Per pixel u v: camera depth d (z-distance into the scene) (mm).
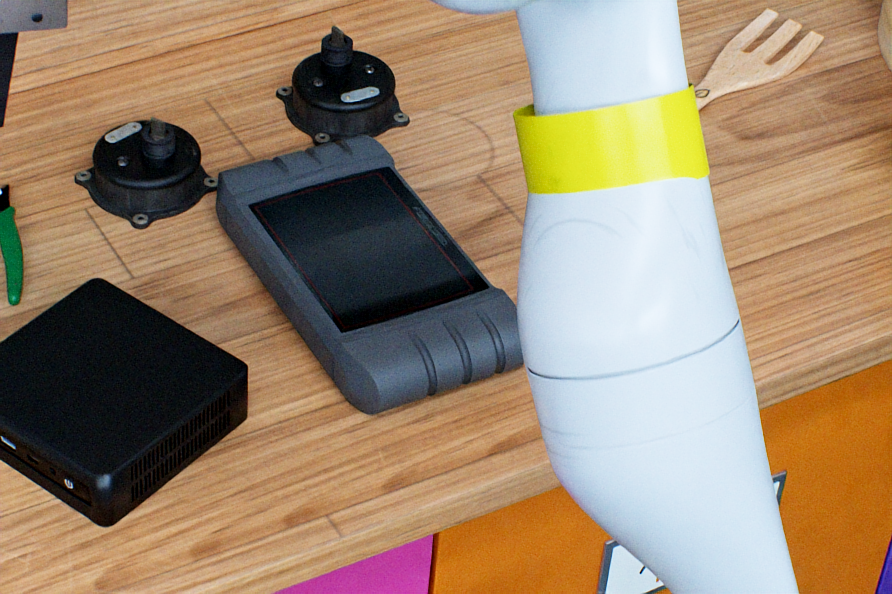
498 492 1340
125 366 1326
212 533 1284
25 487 1301
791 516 1593
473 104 1620
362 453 1342
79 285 1441
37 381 1310
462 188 1544
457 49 1672
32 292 1432
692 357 903
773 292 1482
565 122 908
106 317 1357
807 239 1528
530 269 926
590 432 913
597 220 906
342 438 1351
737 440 921
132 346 1339
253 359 1399
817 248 1521
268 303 1440
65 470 1274
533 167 931
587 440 916
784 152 1602
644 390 901
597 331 899
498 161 1570
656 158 904
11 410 1290
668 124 904
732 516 926
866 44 1718
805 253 1516
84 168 1534
